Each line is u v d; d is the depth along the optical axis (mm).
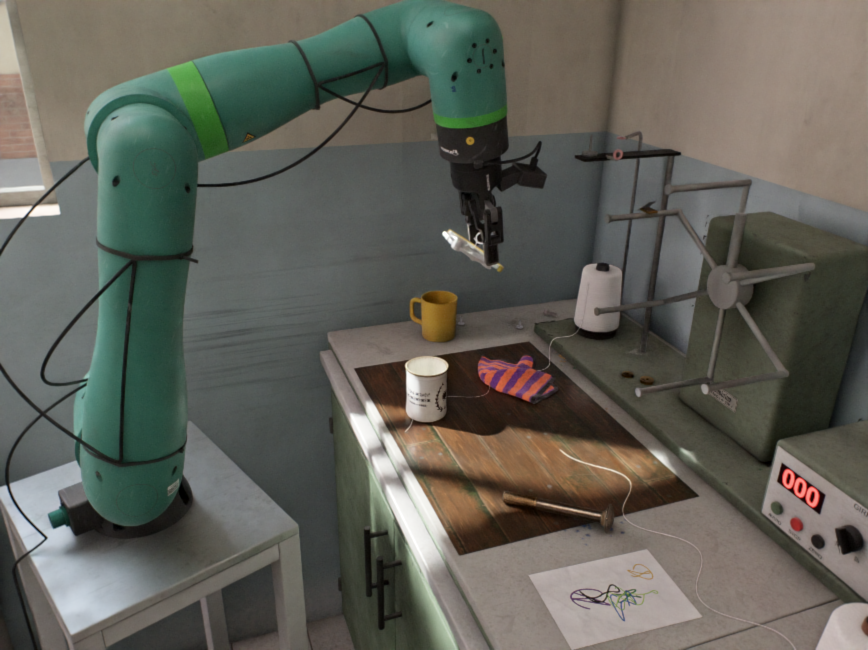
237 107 956
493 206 1055
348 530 1735
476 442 1251
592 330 1570
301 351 1704
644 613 911
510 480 1155
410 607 1254
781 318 1083
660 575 971
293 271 1620
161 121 778
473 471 1176
